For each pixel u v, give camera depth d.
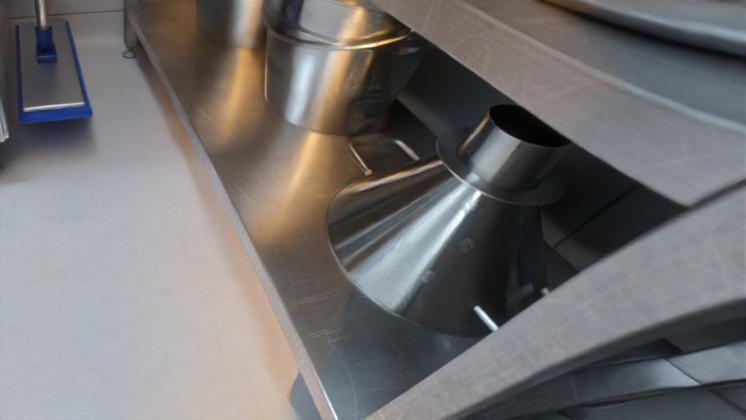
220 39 0.995
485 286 0.466
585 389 0.433
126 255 0.777
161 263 0.765
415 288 0.492
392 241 0.515
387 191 0.549
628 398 0.495
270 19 0.707
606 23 0.213
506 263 0.460
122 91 1.150
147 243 0.797
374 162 0.708
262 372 0.622
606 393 0.431
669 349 0.468
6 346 0.649
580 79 0.179
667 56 0.183
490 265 0.461
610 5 0.198
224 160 0.707
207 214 0.848
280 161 0.707
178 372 0.624
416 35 0.574
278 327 0.675
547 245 0.579
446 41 0.245
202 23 1.015
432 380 0.285
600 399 0.427
